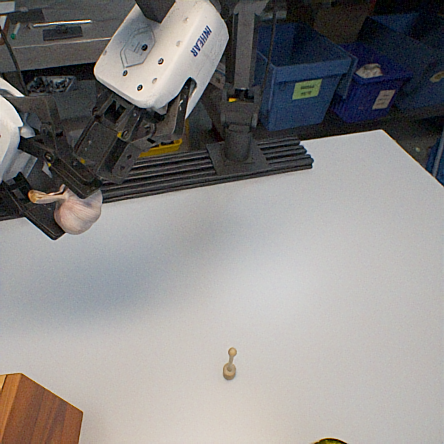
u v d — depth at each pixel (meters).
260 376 0.501
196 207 0.747
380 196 0.779
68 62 1.007
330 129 1.584
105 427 0.452
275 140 0.879
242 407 0.471
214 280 0.617
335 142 0.929
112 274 0.623
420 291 0.604
